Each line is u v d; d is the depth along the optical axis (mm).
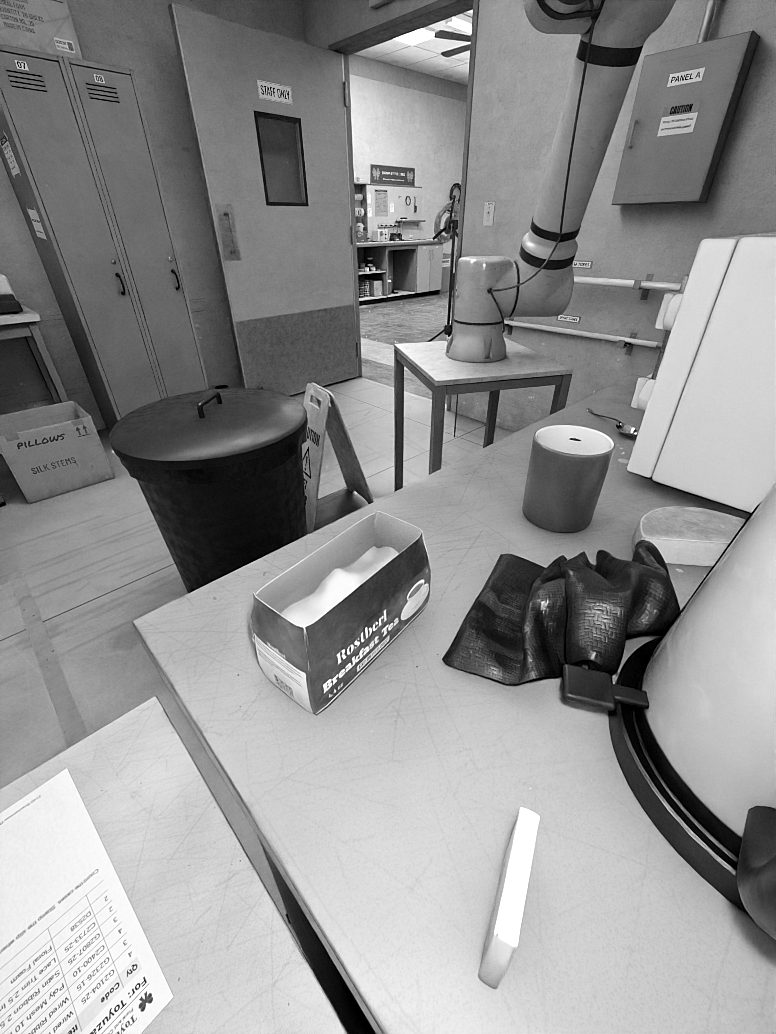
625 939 211
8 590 1723
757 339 430
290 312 3324
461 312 1375
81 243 2282
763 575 197
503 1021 190
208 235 3057
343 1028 282
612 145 2024
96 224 2293
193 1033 280
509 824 251
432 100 7621
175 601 400
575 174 1091
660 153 1839
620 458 635
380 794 264
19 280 2505
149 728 447
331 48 2871
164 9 2487
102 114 2154
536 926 215
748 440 466
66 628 1558
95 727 1252
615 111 1004
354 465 2035
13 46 1904
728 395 463
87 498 2296
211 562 1363
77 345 2713
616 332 2303
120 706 1305
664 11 879
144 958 308
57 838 368
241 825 1046
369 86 6799
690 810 238
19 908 331
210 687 325
